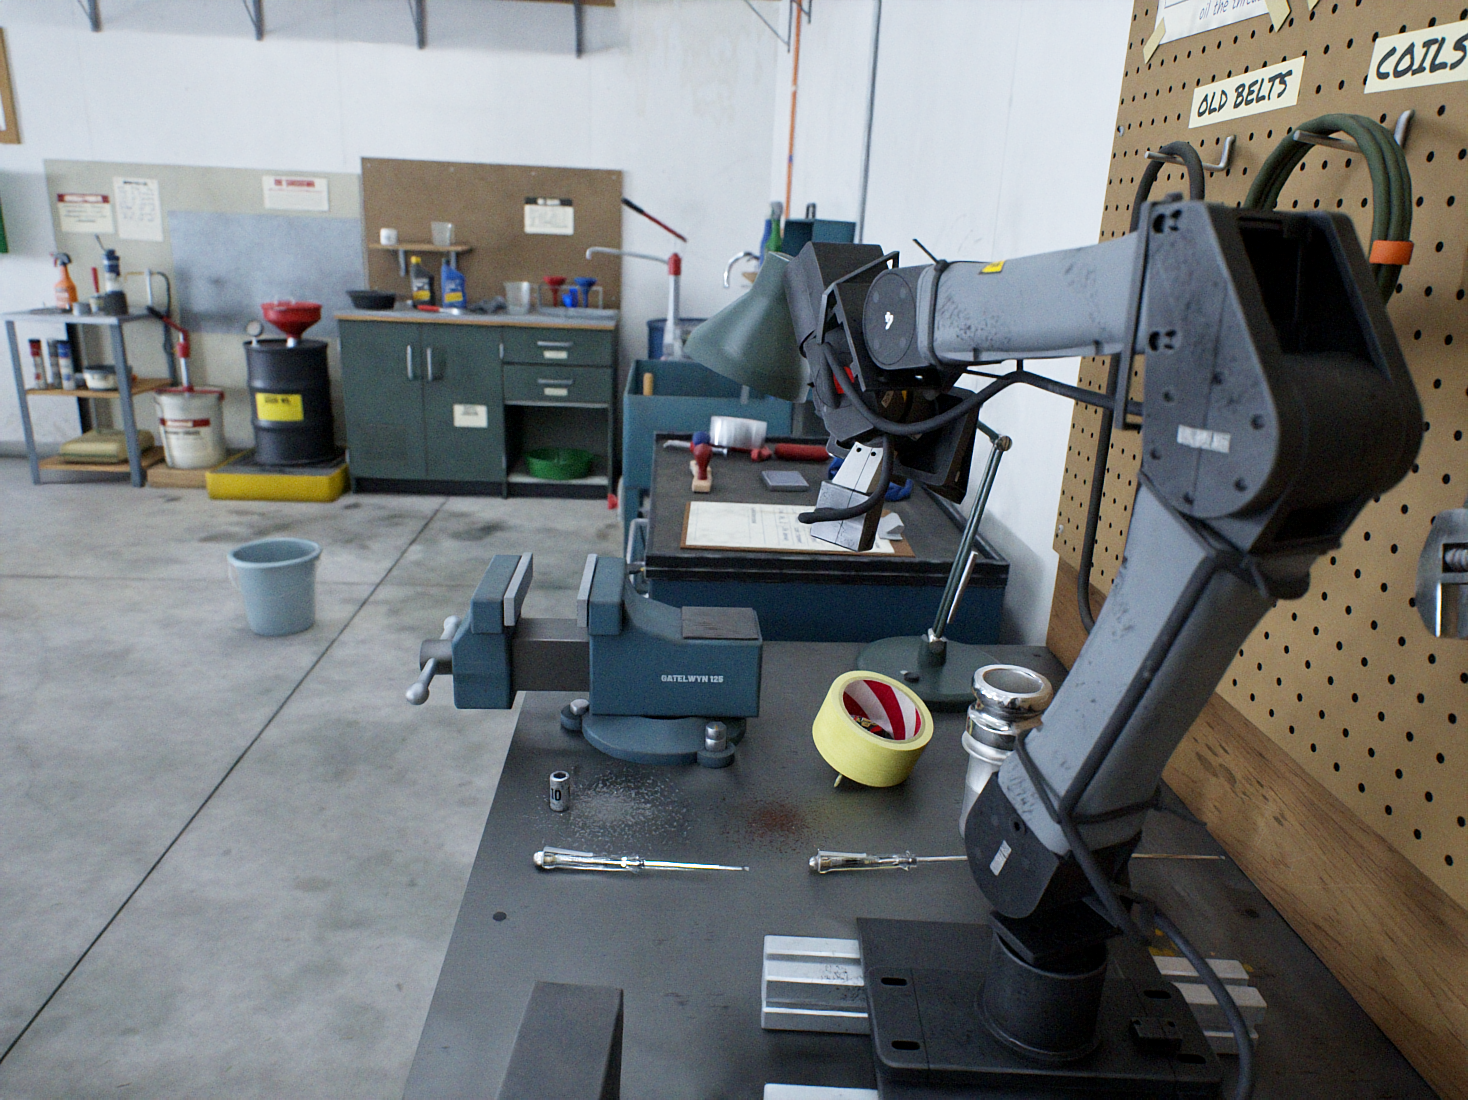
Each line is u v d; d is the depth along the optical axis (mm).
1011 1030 541
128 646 3174
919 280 553
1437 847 571
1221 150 816
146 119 4863
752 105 5016
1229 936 725
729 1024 624
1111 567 999
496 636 910
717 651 926
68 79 4787
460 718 2831
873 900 746
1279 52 739
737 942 696
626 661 923
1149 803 496
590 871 764
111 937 1931
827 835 823
